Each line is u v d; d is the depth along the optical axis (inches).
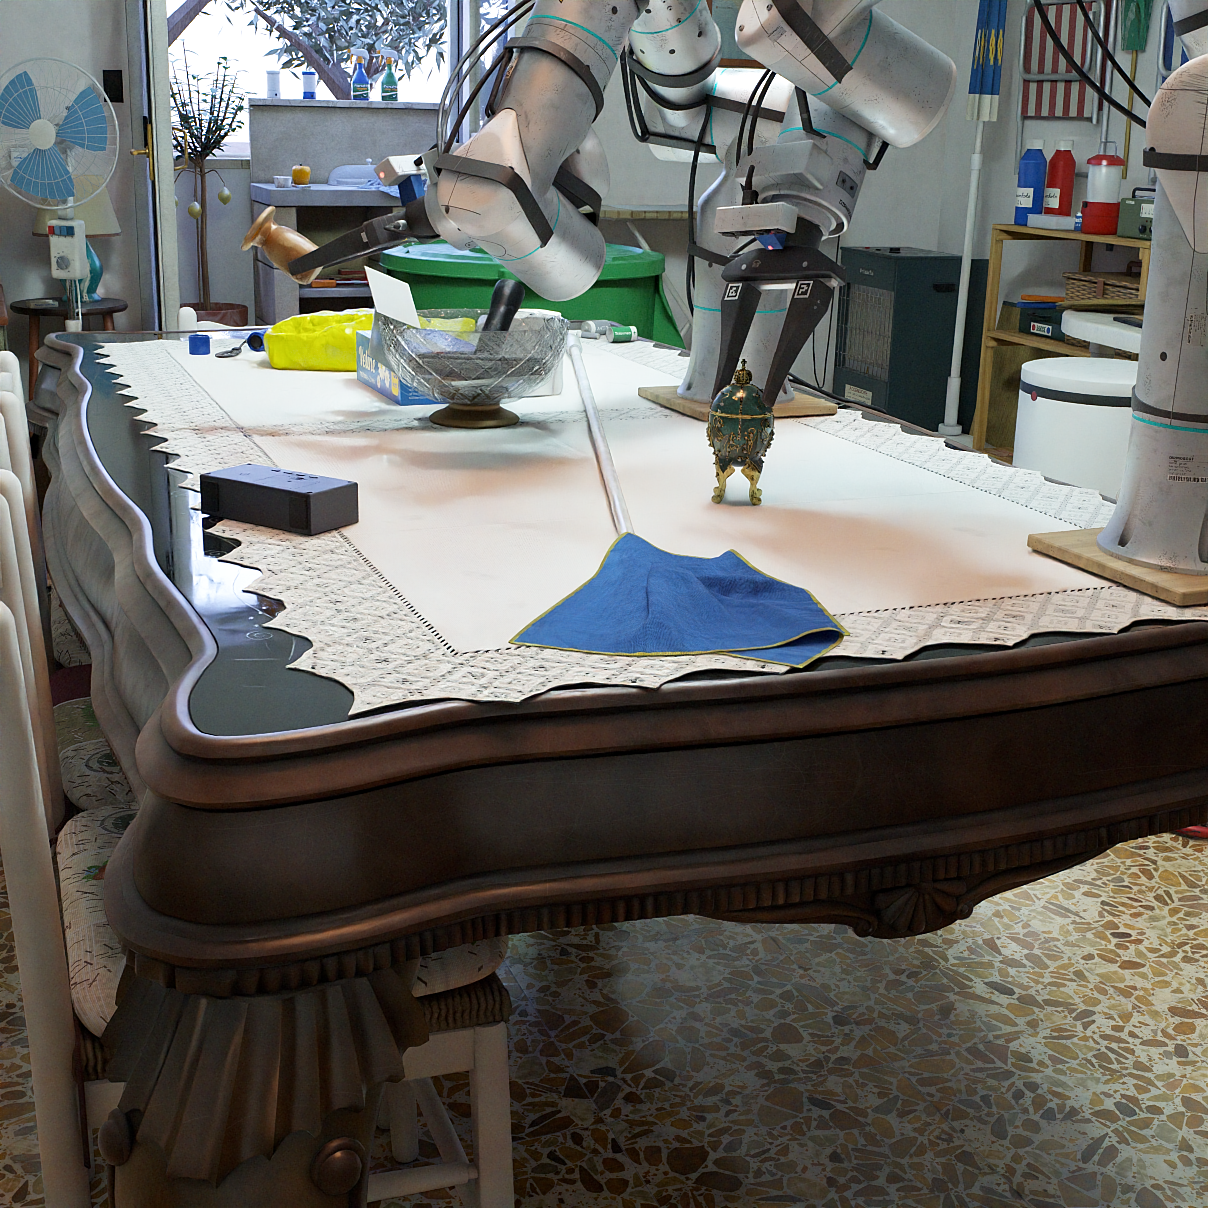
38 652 63.26
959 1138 75.85
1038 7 56.84
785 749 44.00
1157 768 48.81
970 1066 81.77
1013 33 224.99
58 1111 49.62
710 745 43.58
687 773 43.16
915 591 52.51
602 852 42.49
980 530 60.75
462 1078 79.61
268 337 93.74
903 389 232.14
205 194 272.33
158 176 183.31
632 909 42.71
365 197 268.55
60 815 65.47
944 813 45.63
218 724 39.59
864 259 234.16
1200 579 52.62
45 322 203.80
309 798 38.58
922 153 242.35
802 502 64.43
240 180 282.66
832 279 61.99
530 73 64.60
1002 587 53.25
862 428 80.38
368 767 39.50
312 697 41.60
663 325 153.57
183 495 62.91
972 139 236.56
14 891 47.35
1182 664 48.86
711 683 43.28
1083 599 52.08
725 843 43.45
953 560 56.41
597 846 42.41
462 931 41.37
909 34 60.41
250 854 38.54
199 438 73.56
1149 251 178.94
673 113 79.73
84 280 195.83
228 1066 37.86
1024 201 202.87
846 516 62.33
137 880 40.01
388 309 79.33
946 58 61.34
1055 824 46.46
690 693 42.96
